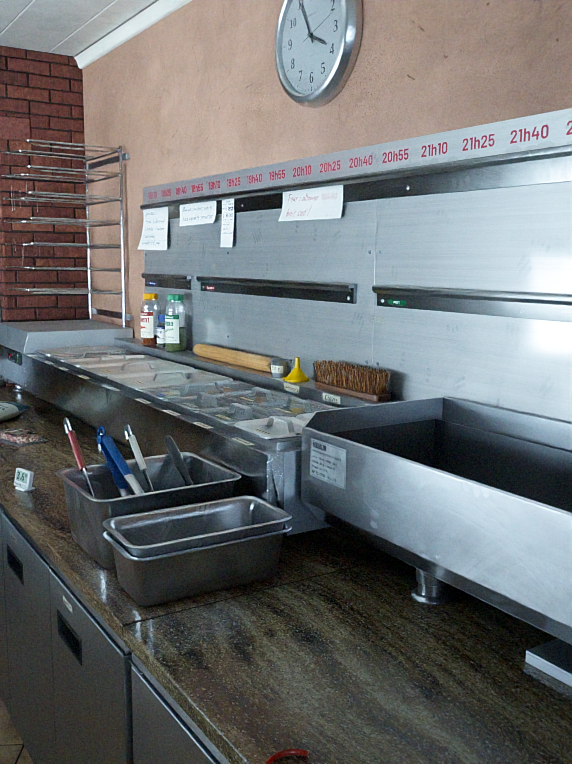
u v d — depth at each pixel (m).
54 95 3.586
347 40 1.910
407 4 1.775
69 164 3.665
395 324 1.891
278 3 2.217
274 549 1.442
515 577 1.108
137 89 3.110
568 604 1.034
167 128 2.902
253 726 1.000
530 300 1.511
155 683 1.244
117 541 1.378
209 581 1.382
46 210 3.635
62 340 3.164
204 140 2.660
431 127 1.740
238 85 2.440
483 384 1.664
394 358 1.904
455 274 1.709
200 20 2.619
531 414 1.547
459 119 1.667
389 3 1.825
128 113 3.207
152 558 1.296
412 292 1.792
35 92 3.537
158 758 1.247
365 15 1.901
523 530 1.089
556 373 1.503
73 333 3.185
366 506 1.390
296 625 1.277
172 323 2.804
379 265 1.925
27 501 1.913
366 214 1.953
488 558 1.150
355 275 2.009
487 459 1.606
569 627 1.039
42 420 2.867
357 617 1.308
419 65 1.757
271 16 2.252
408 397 1.871
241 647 1.203
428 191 1.747
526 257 1.542
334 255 2.079
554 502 1.471
